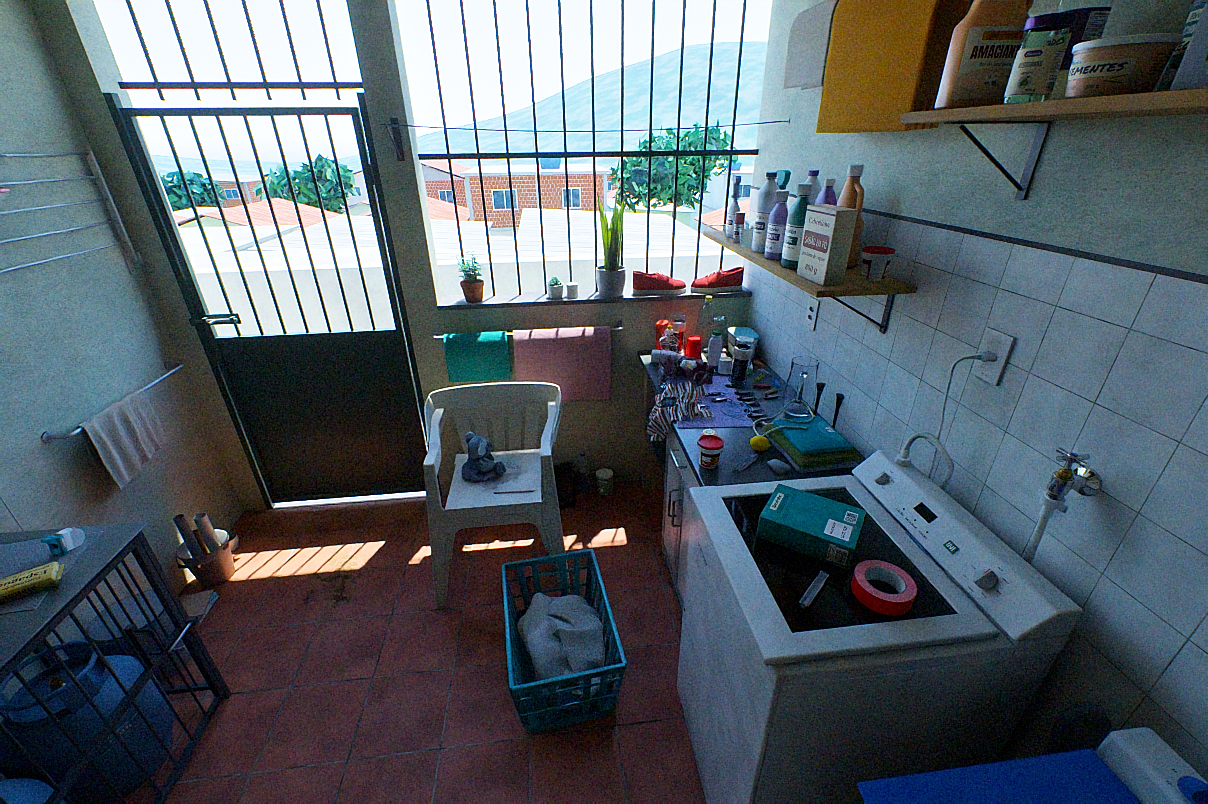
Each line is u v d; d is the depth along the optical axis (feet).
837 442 5.583
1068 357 3.424
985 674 3.398
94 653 5.053
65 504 6.014
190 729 5.900
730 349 8.530
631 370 9.053
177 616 5.489
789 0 6.758
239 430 8.684
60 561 4.622
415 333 8.291
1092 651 3.392
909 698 3.420
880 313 5.326
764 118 7.720
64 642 5.579
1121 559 3.179
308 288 12.737
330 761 5.577
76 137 6.472
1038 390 3.650
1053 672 3.676
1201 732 2.831
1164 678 2.991
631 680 6.380
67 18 6.076
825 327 6.401
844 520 4.010
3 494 5.350
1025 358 3.734
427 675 6.469
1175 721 2.950
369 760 5.582
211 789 5.346
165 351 7.735
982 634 3.313
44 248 5.962
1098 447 3.271
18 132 5.750
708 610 4.561
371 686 6.345
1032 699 3.858
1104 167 3.131
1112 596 3.246
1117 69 2.356
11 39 5.740
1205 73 2.055
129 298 7.131
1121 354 3.105
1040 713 3.799
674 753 5.613
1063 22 2.695
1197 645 2.823
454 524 7.001
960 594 3.600
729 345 8.556
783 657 3.173
